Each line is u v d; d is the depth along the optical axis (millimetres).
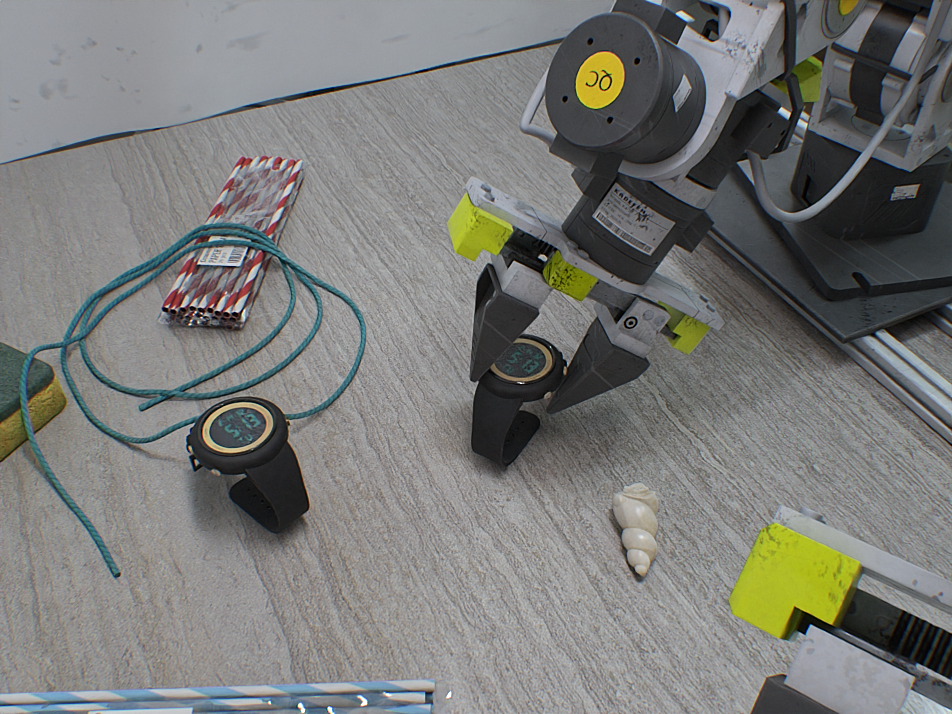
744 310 638
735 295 650
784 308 639
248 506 509
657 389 580
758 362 599
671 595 469
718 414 564
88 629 455
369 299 647
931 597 198
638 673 437
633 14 375
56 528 500
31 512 508
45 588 472
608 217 452
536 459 537
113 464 534
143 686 432
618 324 491
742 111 423
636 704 426
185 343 613
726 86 393
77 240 701
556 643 449
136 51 780
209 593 470
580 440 548
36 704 409
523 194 747
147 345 611
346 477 527
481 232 442
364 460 537
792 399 573
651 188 439
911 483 523
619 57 374
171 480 525
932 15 528
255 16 815
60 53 760
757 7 384
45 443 546
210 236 672
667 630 454
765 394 577
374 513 508
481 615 461
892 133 618
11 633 453
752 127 422
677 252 688
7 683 433
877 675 191
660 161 413
